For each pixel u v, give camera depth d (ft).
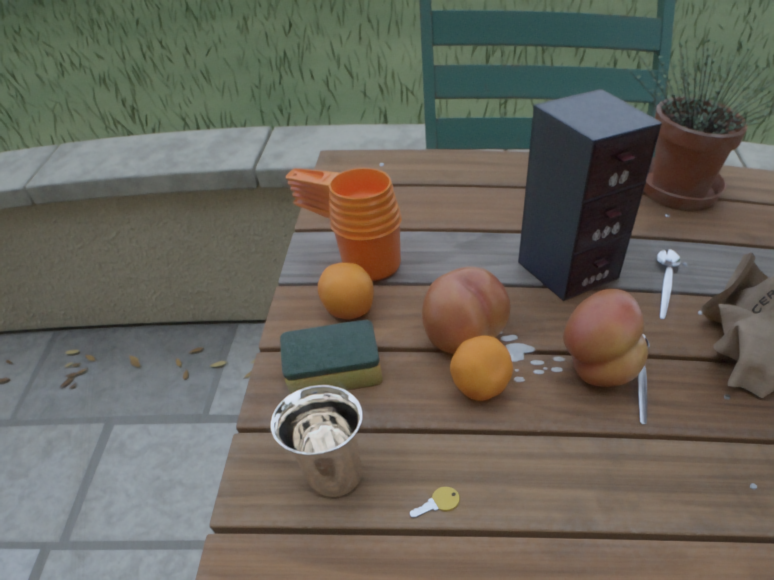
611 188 1.623
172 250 4.604
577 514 1.535
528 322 1.891
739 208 2.276
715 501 1.561
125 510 4.357
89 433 4.724
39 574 4.097
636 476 1.596
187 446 4.652
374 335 1.708
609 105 1.552
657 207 2.253
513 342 1.843
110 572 4.105
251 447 1.632
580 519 1.527
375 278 1.959
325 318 1.893
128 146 4.152
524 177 2.344
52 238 4.420
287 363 1.648
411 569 1.455
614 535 1.527
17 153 4.211
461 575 1.448
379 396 1.728
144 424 4.768
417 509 1.527
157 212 4.273
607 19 2.541
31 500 4.397
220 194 4.161
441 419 1.686
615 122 1.497
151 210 4.254
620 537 1.537
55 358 5.169
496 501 1.551
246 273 4.846
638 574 1.454
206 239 4.521
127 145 4.162
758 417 1.712
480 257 2.061
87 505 4.379
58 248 4.514
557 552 1.481
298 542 1.488
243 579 1.437
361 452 1.625
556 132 1.531
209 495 4.424
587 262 1.845
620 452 1.635
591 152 1.469
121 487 4.459
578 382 1.764
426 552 1.478
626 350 1.555
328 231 2.161
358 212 1.726
